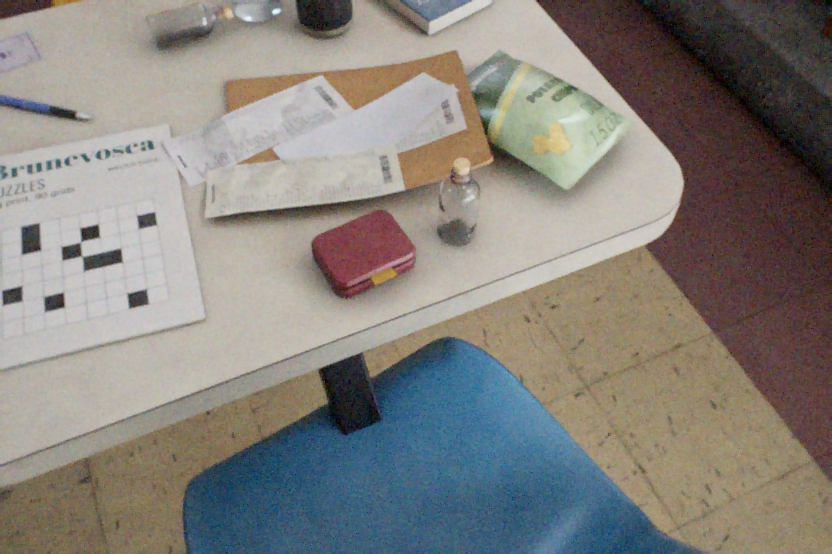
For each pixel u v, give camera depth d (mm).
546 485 956
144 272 771
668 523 1387
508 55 933
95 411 688
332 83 937
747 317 1644
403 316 753
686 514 1397
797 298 1674
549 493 950
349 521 934
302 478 950
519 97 858
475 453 982
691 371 1567
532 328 1621
